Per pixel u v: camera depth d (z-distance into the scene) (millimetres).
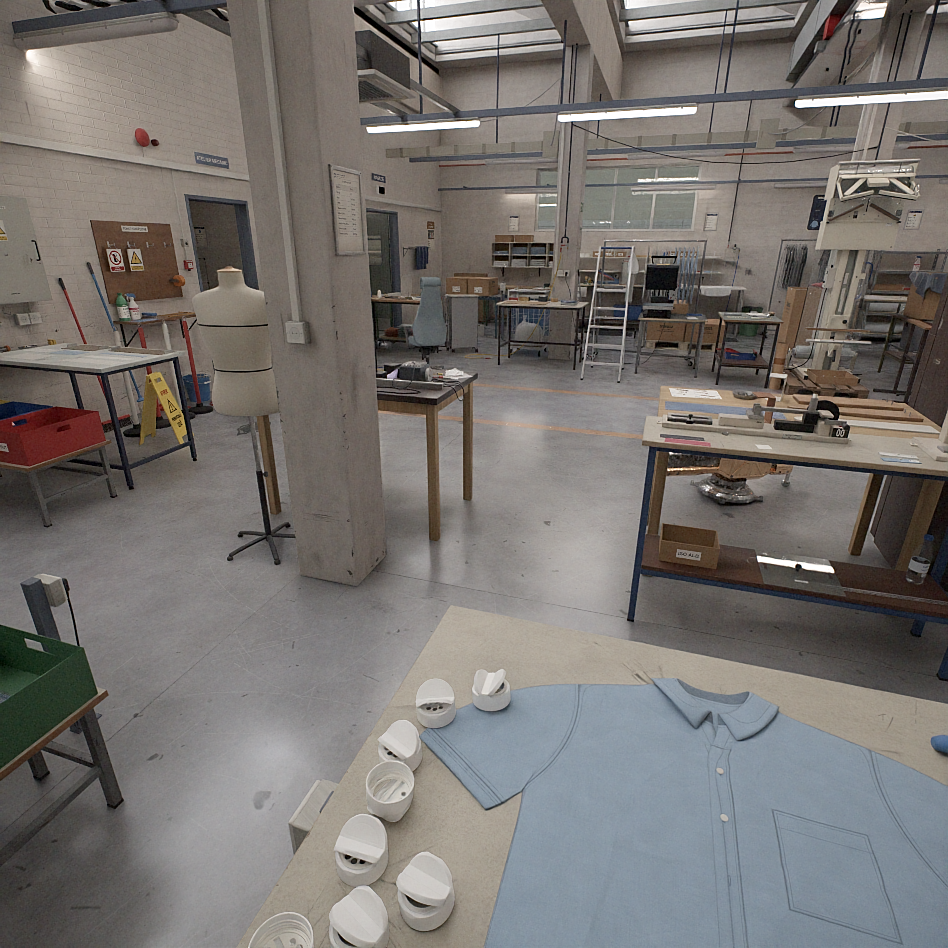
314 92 2059
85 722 1592
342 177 2275
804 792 826
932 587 2328
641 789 829
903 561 2535
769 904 684
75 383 4620
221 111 6328
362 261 2512
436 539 3289
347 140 2287
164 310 5929
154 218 5683
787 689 1024
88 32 4120
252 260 7087
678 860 733
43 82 4564
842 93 5865
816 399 2237
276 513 3606
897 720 958
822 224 6495
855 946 644
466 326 9019
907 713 972
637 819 786
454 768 860
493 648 1125
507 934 654
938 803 811
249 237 6987
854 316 10677
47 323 4821
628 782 840
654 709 972
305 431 2604
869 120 6566
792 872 720
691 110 6308
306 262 2304
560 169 7721
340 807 805
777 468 3866
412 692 1013
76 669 1519
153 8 3926
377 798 806
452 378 3363
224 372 2782
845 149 8701
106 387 3695
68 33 4170
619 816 790
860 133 6750
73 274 4980
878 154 6648
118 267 5304
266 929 624
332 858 737
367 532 2880
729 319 6793
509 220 12128
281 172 2174
